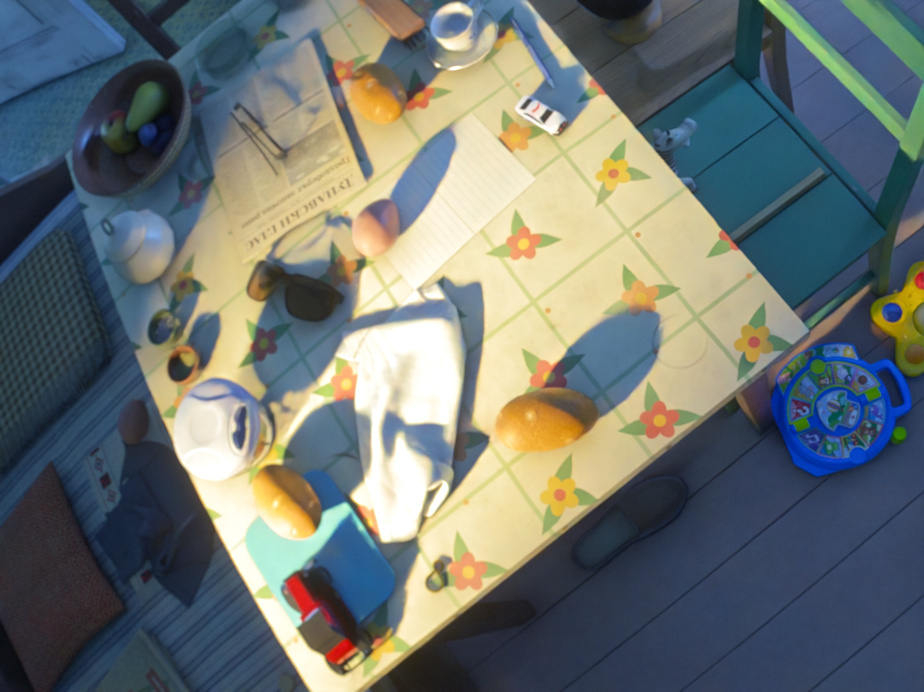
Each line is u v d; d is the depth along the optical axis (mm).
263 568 915
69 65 1928
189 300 1015
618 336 1016
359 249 997
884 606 1645
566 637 1611
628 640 1614
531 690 1578
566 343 1012
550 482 964
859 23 2022
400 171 1073
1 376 1238
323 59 1124
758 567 1662
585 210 1061
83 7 1778
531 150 1084
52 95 1950
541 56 1125
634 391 998
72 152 1002
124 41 1977
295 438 968
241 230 1037
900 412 1709
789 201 1390
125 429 1196
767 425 1681
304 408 979
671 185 1073
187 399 887
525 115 1079
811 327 1628
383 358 992
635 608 1632
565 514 955
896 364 1754
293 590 868
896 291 1794
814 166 1415
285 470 911
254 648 1162
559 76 1117
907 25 1027
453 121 1095
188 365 975
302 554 923
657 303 1029
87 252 1346
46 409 1226
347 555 926
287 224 1040
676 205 1065
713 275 1040
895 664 1613
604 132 1093
